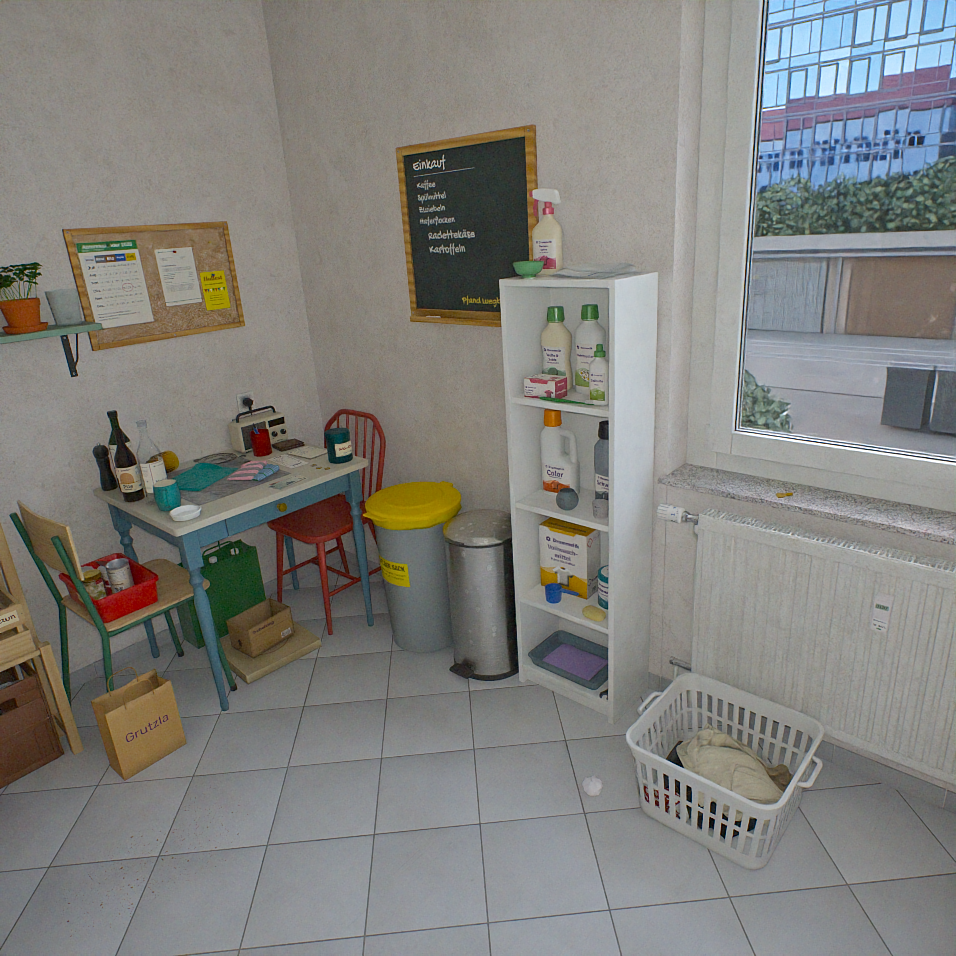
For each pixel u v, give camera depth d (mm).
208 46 2664
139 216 2590
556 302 2265
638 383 2040
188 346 2818
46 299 2413
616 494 2063
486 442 2686
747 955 1594
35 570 2544
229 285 2888
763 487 2055
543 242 2123
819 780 2060
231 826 2034
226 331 2928
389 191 2632
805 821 1927
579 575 2397
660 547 2301
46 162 2340
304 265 3108
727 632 2106
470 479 2808
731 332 2045
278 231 3023
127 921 1769
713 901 1723
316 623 3056
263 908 1780
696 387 2189
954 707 1737
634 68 1895
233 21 2717
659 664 2449
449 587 2573
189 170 2695
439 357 2718
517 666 2625
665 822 1933
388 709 2483
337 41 2580
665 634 2400
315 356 3256
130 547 2710
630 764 2165
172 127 2620
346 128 2683
